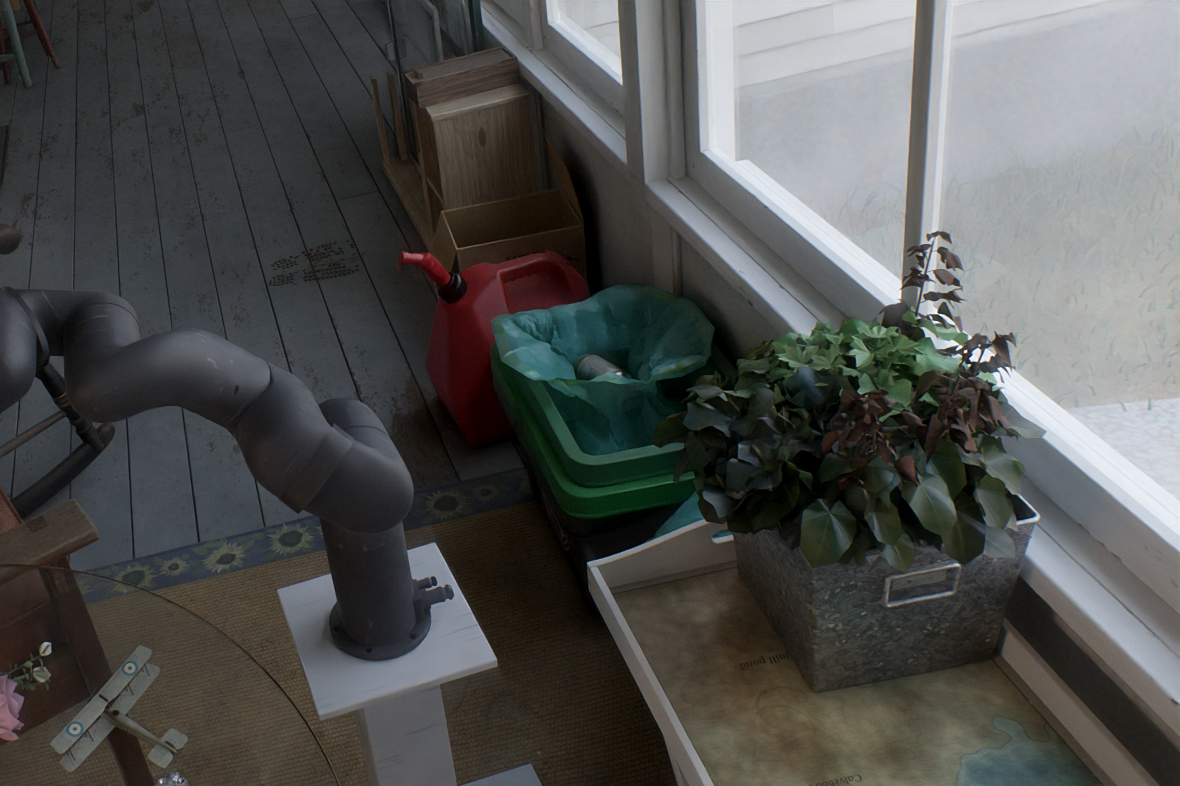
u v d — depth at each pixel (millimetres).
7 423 3312
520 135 3174
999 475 1384
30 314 1323
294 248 3851
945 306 1549
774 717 1517
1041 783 1378
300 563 2599
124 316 1347
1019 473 1386
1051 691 1445
